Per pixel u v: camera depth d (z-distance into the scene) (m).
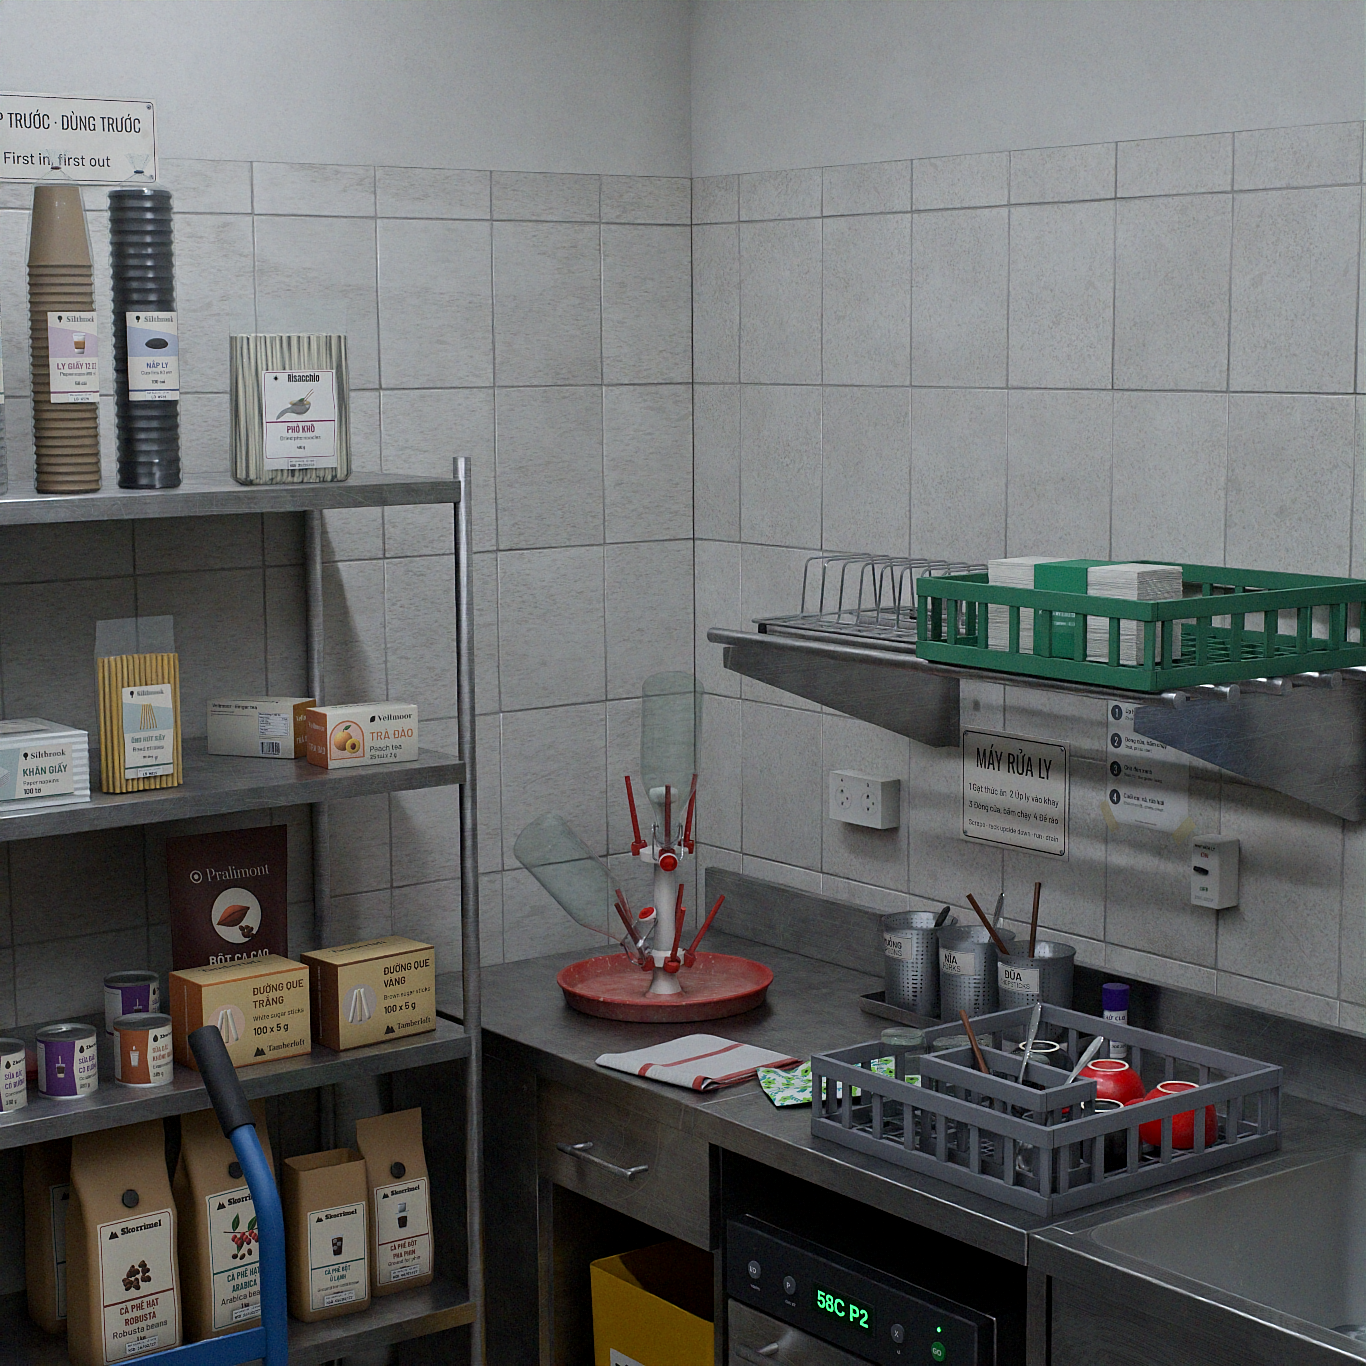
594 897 4.258
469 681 3.539
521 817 4.155
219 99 3.716
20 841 3.650
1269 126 3.279
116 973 3.635
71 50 3.577
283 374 3.406
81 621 3.671
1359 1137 3.183
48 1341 3.516
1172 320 3.435
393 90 3.882
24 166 3.550
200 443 3.753
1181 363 3.429
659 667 4.289
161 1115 3.329
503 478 4.069
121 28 3.617
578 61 4.073
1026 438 3.669
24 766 3.203
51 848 3.679
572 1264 3.732
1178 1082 3.163
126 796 3.297
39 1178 3.513
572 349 4.122
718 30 4.138
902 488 3.885
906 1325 3.062
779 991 3.909
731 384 4.193
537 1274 3.712
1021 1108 3.032
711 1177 3.363
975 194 3.708
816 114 3.967
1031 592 3.083
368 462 3.922
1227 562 3.395
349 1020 3.525
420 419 3.968
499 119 3.998
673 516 4.275
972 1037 3.111
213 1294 3.482
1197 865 3.429
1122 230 3.491
